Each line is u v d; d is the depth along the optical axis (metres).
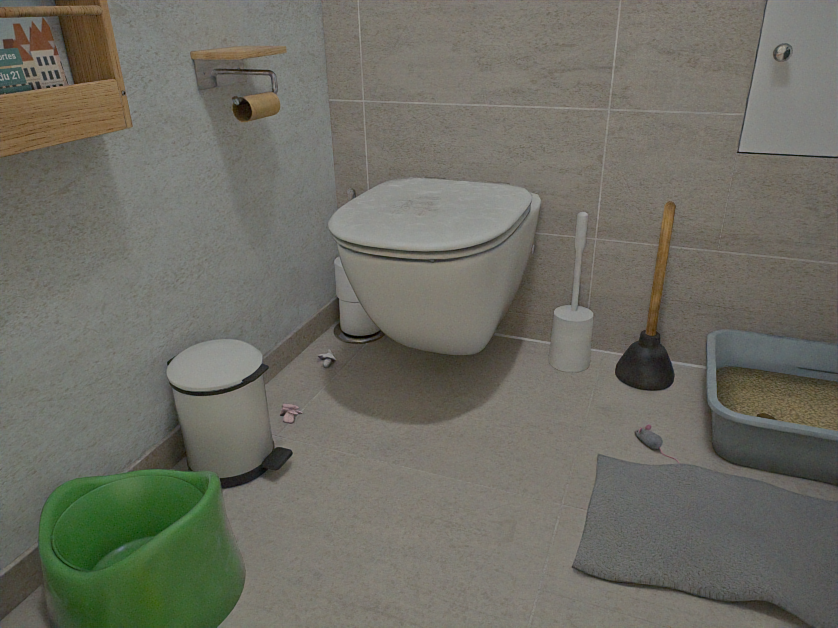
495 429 1.377
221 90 1.275
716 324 1.535
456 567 1.043
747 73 1.303
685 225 1.468
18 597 0.990
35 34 0.868
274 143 1.468
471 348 1.391
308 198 1.640
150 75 1.102
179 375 1.143
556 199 1.551
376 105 1.620
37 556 1.012
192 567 0.900
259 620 0.961
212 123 1.264
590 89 1.423
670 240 1.405
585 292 1.622
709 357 1.384
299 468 1.274
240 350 1.203
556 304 1.664
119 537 1.065
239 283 1.420
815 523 1.097
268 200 1.478
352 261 1.207
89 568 1.018
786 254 1.416
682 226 1.471
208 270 1.316
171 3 1.123
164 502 1.066
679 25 1.312
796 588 0.964
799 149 1.325
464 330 1.297
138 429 1.195
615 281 1.582
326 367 1.616
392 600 0.988
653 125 1.406
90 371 1.072
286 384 1.556
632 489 1.183
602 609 0.966
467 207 1.289
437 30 1.490
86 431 1.082
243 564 1.042
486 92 1.508
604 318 1.632
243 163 1.373
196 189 1.249
